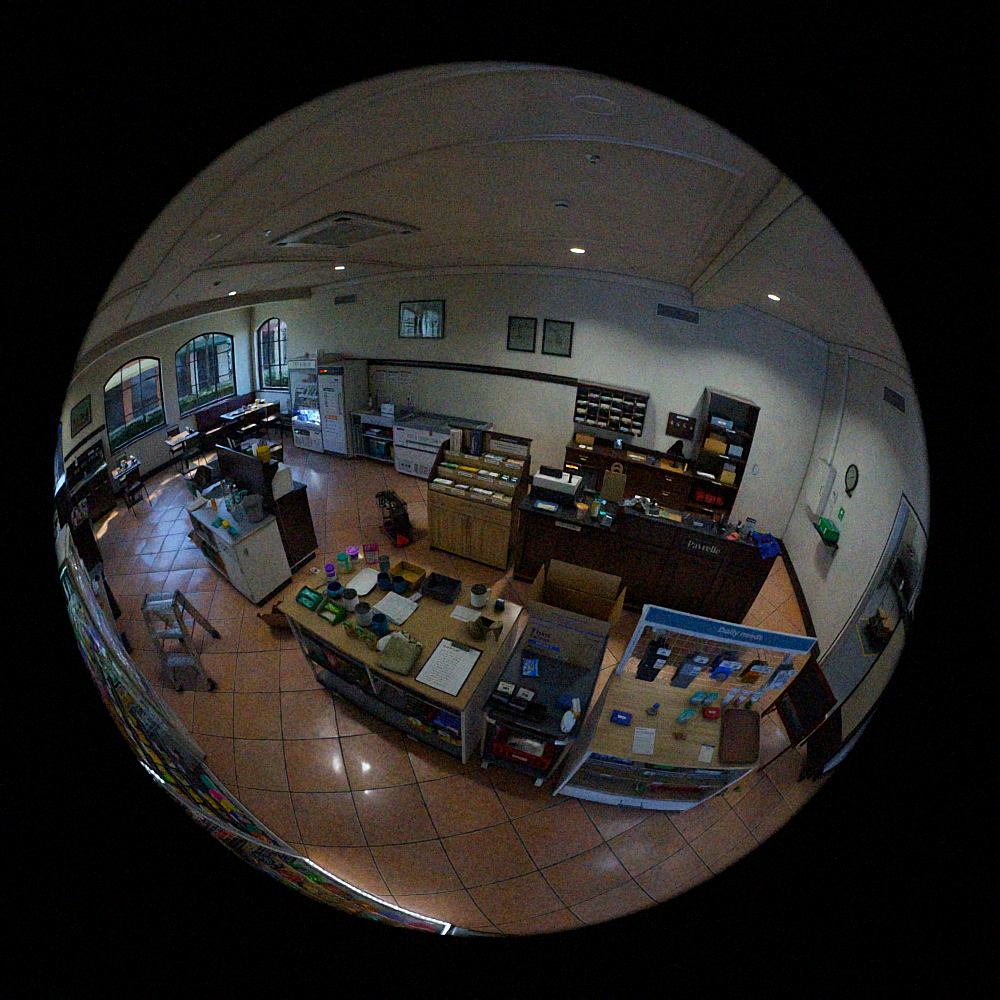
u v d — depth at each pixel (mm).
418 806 1574
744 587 2613
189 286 2202
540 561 3385
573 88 340
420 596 2081
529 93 419
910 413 937
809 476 3532
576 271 3948
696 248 1761
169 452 5418
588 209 1574
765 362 3409
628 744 1258
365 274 4765
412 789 1685
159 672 1818
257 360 7175
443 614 1983
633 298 3859
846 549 2285
